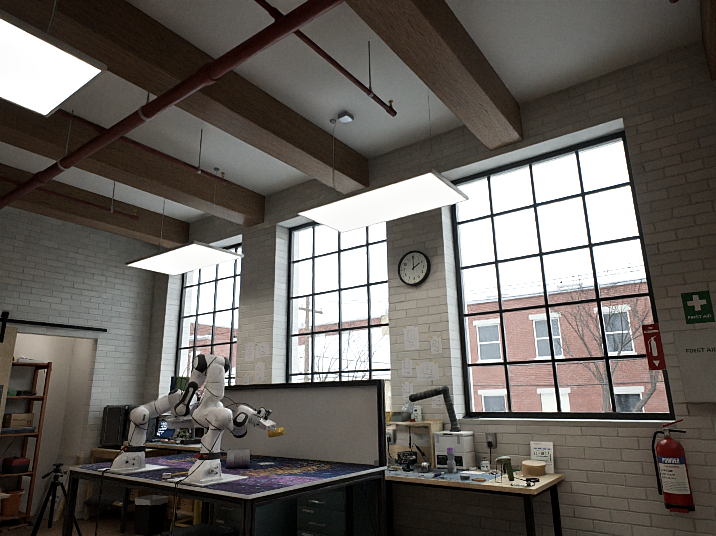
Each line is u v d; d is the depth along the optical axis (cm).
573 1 303.3
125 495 512.0
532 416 374.4
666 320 317.1
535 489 281.4
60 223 605.8
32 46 202.8
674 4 306.8
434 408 401.5
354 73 367.5
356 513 366.1
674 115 338.4
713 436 291.2
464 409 405.9
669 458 288.0
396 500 405.3
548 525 334.2
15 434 552.1
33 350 616.3
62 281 596.5
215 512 425.5
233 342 601.3
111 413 587.0
